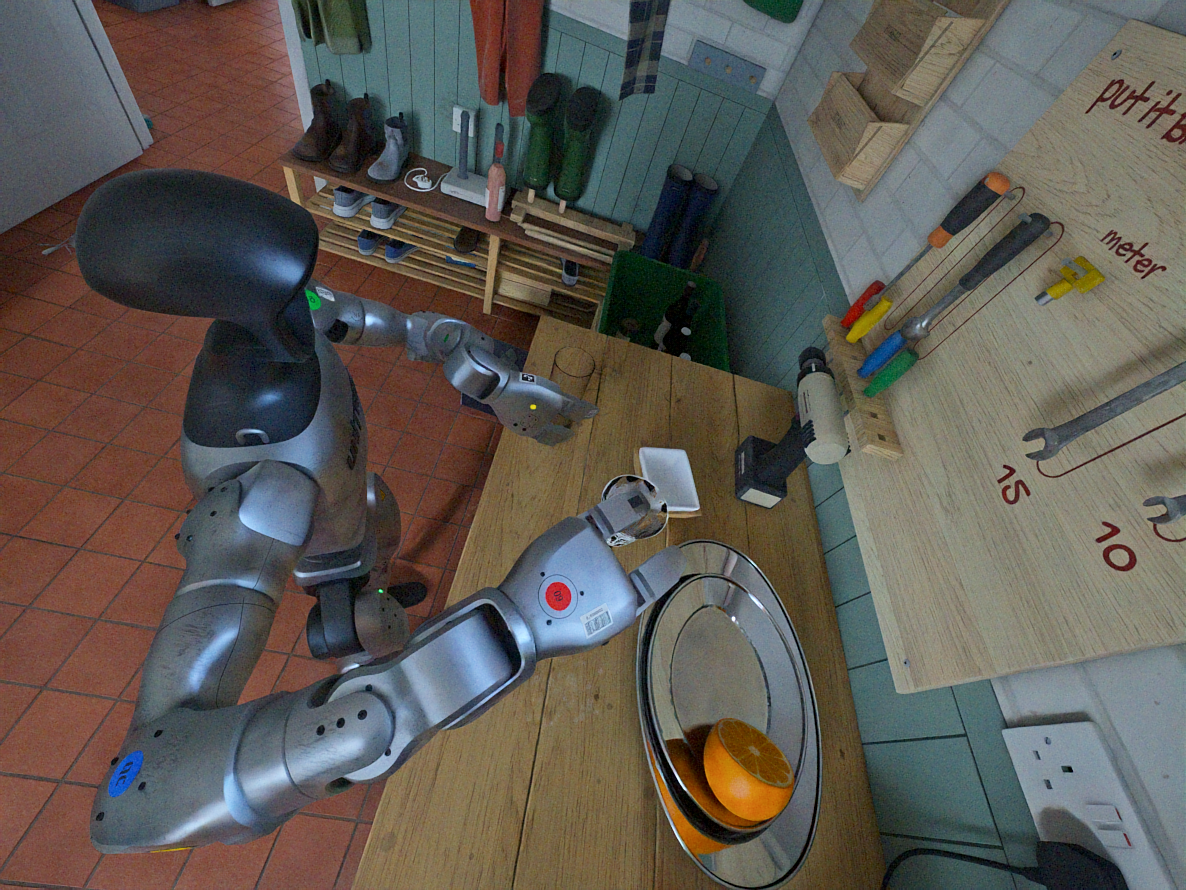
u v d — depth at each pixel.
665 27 1.640
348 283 2.098
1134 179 0.484
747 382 1.033
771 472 0.767
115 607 1.194
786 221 1.350
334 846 1.053
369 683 0.246
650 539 0.727
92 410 1.464
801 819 0.541
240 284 0.313
